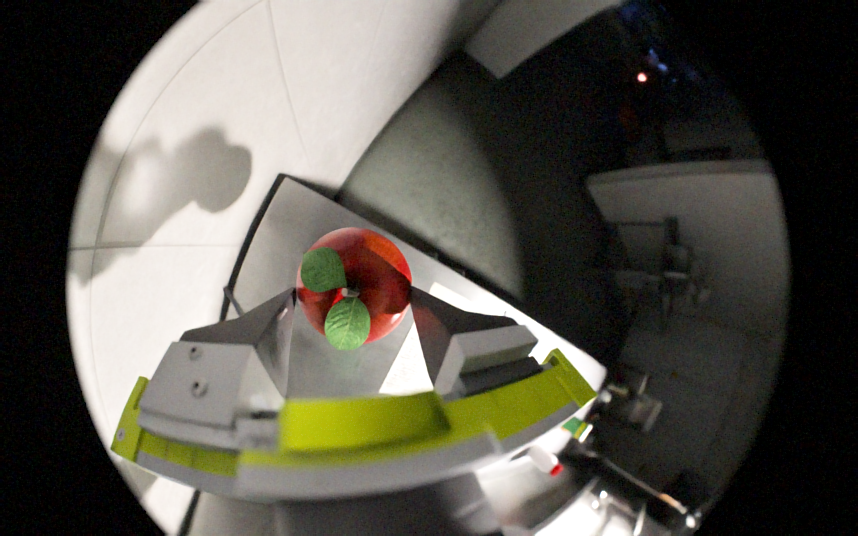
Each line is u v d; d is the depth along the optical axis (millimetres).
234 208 187
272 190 269
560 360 84
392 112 822
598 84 1915
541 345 539
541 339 534
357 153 755
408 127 1010
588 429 507
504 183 1322
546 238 1570
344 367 334
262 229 251
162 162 55
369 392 359
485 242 1324
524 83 1283
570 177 1639
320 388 321
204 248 156
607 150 2007
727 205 516
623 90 1787
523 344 77
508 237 1397
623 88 1750
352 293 98
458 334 76
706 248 962
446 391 80
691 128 924
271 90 120
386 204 1045
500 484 607
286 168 273
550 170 1505
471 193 1231
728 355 1049
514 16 543
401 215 1086
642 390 2001
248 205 219
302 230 278
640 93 2926
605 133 1978
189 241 125
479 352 70
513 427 56
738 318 920
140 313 72
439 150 1105
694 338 1743
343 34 134
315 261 94
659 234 1401
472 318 91
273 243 262
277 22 57
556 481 671
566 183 1618
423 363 393
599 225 1982
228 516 130
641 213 1392
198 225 131
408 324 370
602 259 2104
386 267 112
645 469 1459
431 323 95
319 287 96
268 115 146
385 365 364
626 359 2802
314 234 286
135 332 65
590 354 2376
